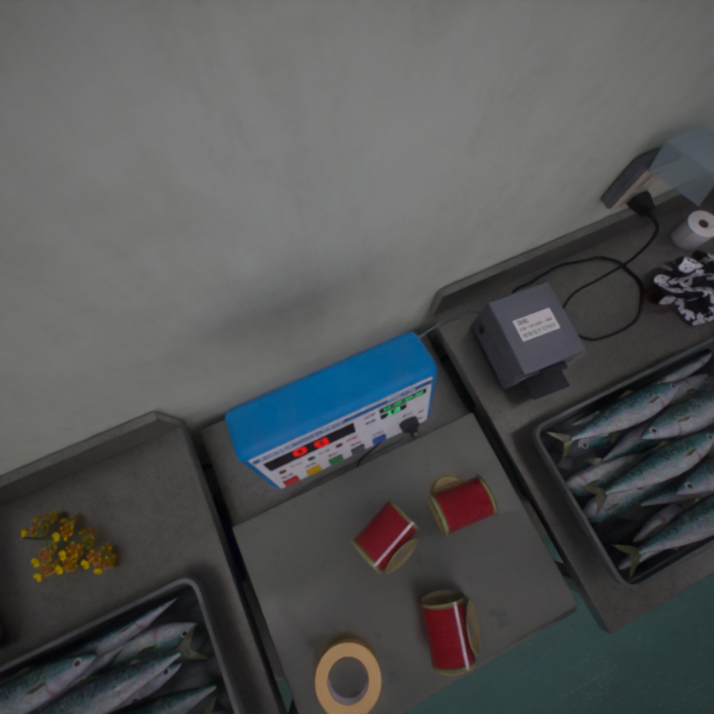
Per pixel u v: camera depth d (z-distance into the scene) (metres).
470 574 0.886
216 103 0.321
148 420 0.848
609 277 1.102
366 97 0.379
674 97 0.629
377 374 0.502
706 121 0.763
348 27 0.313
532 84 0.462
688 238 1.099
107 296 0.471
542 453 0.897
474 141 0.510
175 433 0.959
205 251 0.475
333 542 0.899
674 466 0.861
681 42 0.512
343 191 0.486
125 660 0.798
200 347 0.692
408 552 0.886
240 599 0.863
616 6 0.412
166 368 0.708
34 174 0.309
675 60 0.542
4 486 0.811
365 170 0.470
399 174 0.504
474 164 0.556
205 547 0.890
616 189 0.827
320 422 0.482
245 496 1.021
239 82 0.314
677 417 0.891
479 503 0.844
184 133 0.332
